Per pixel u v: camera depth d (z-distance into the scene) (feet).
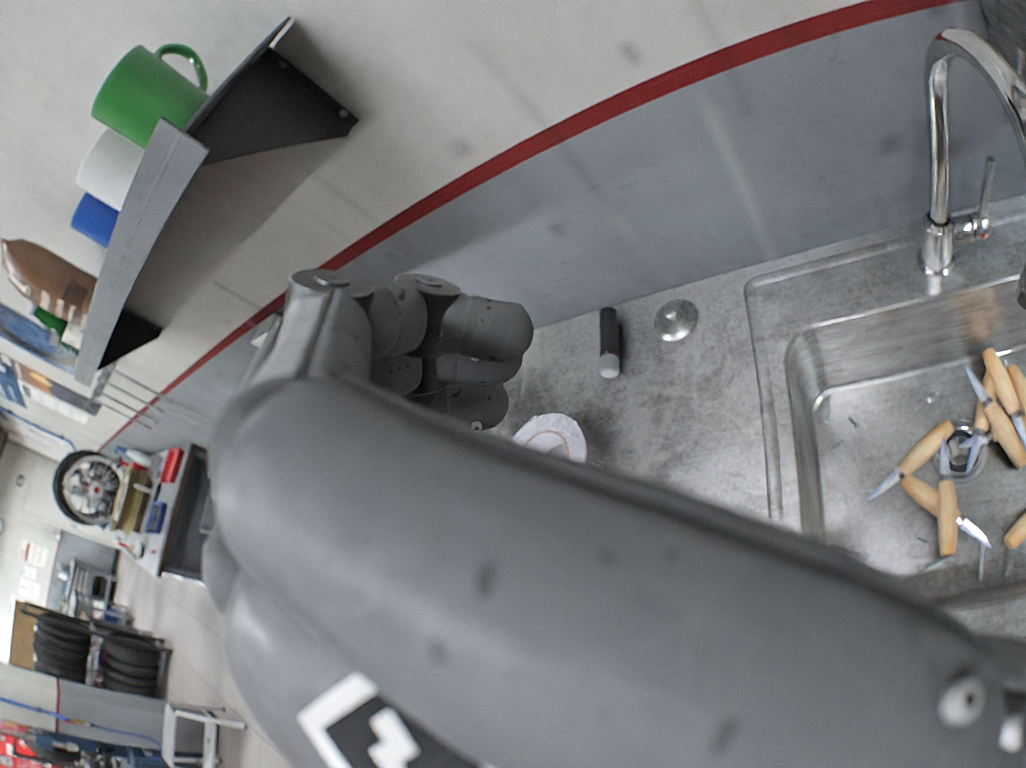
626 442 2.089
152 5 1.065
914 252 1.515
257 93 1.274
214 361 3.778
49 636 8.436
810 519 1.619
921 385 1.764
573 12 1.166
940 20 0.820
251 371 0.171
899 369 1.833
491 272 2.368
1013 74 0.467
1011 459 1.300
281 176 1.868
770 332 1.844
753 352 1.869
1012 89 0.477
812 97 1.243
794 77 1.199
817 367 1.943
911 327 1.582
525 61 1.342
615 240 2.056
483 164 1.760
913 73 1.022
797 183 1.581
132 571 18.263
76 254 2.435
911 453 1.657
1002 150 1.098
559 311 2.605
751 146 1.487
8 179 1.732
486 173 1.800
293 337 0.178
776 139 1.433
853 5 0.912
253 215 2.103
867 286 1.619
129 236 1.251
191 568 6.639
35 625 8.600
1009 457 1.313
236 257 2.420
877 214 1.600
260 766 6.862
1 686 4.705
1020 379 1.368
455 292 0.281
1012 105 0.491
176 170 1.003
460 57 1.347
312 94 1.459
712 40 1.164
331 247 2.298
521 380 2.662
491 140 1.651
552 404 2.451
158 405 5.329
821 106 1.262
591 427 2.242
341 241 2.251
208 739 7.012
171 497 6.526
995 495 1.351
